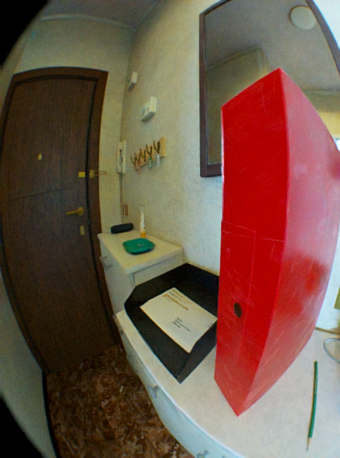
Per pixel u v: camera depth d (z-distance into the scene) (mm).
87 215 898
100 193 965
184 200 557
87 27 388
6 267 315
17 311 357
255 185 106
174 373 219
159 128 614
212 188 460
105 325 1043
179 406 163
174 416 259
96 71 667
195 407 163
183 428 245
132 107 814
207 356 260
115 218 1095
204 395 183
